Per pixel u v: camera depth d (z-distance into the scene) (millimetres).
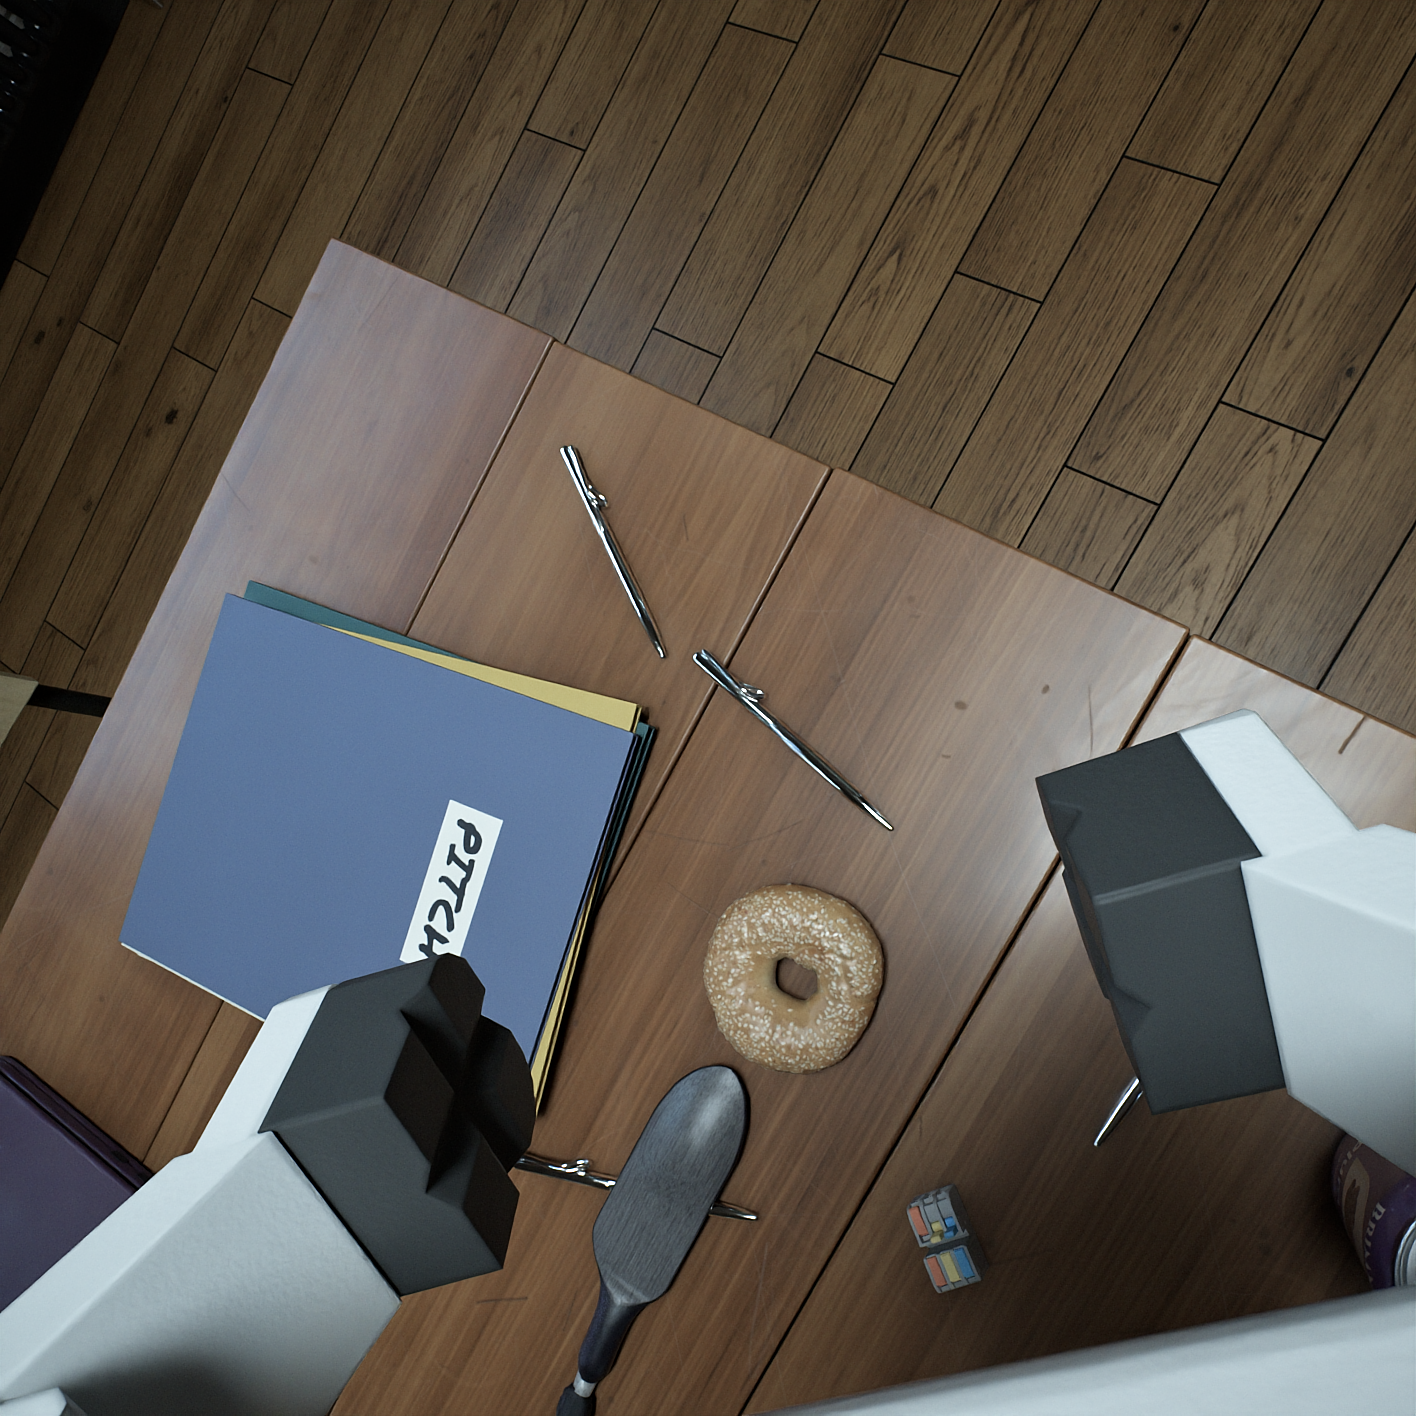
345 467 694
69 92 1915
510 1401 593
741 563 589
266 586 688
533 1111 93
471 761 604
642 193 1505
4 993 761
